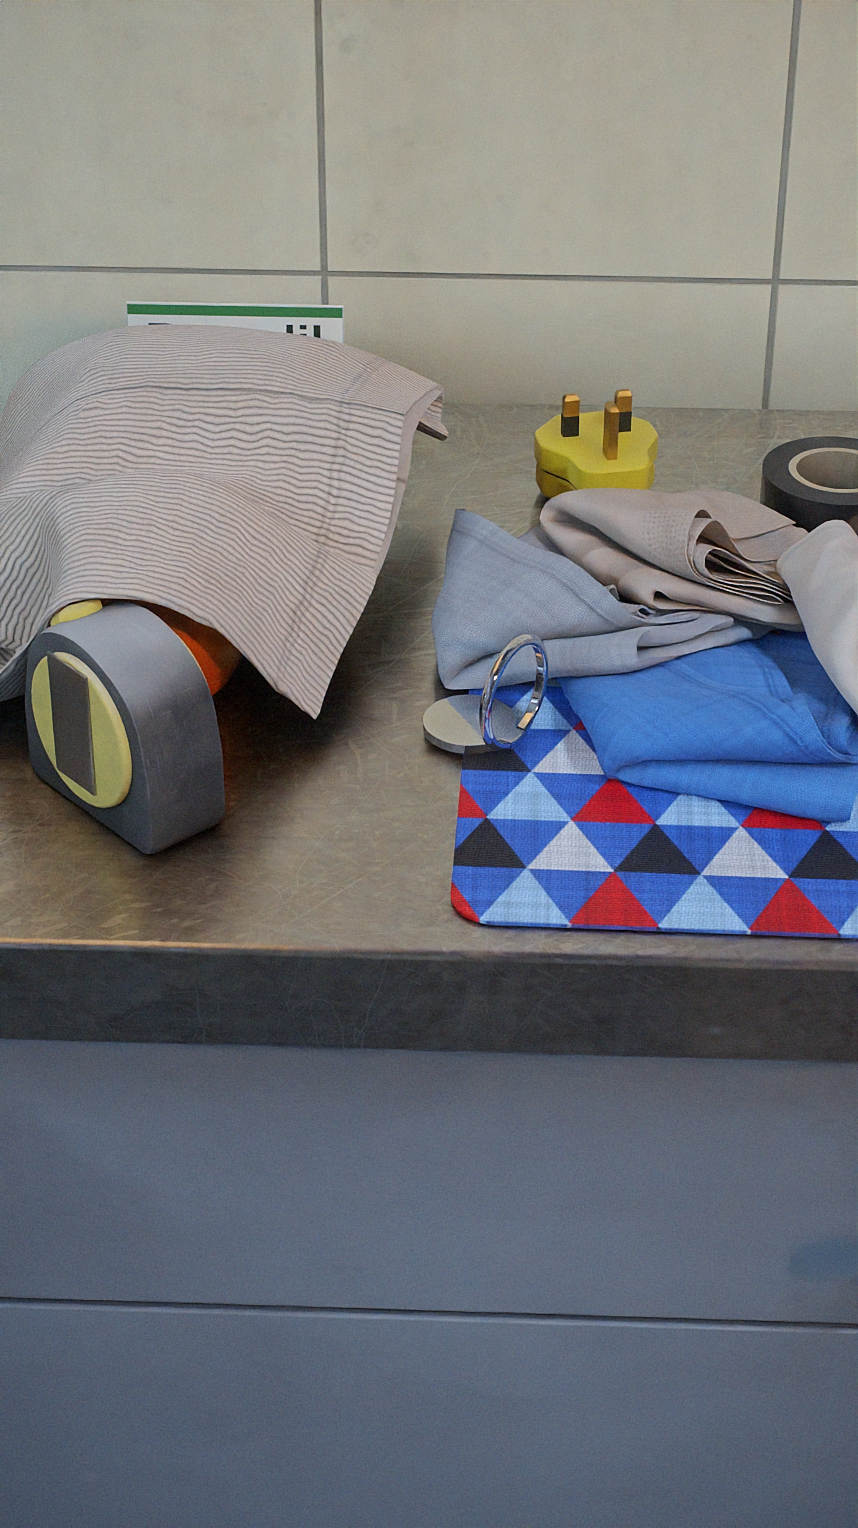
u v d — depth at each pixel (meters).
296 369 0.932
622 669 0.856
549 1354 0.891
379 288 1.092
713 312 1.092
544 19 1.026
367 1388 0.904
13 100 1.053
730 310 1.091
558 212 1.070
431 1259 0.869
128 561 0.816
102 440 0.909
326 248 1.084
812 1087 0.820
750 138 1.049
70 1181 0.856
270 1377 0.903
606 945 0.763
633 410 1.089
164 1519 0.947
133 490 0.844
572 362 1.107
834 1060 0.776
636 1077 0.821
